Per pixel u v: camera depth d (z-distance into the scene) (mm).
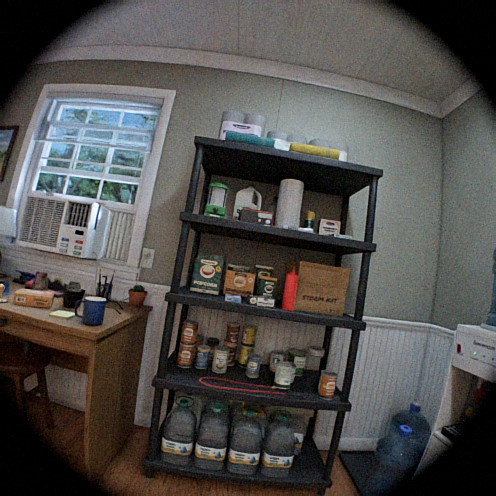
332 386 1078
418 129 1597
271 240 1306
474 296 1202
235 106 1557
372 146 1572
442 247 1509
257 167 1278
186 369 1180
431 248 1537
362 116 1586
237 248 1491
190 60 1550
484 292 1140
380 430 1433
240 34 1351
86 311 879
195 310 1450
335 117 1577
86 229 1333
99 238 1471
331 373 1127
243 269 1397
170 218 1490
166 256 1472
